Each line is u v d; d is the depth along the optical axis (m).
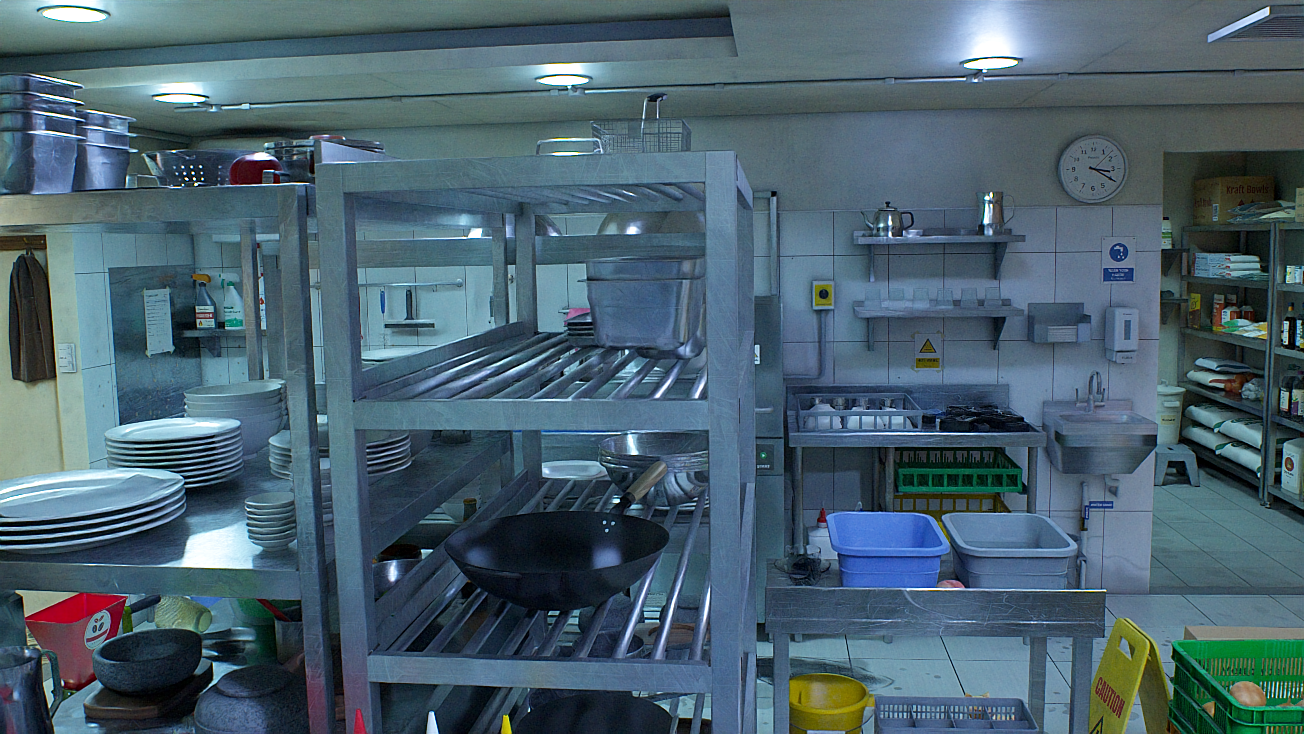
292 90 3.822
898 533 3.018
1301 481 6.091
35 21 3.212
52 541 1.578
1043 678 3.018
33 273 4.446
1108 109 4.694
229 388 2.390
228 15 3.241
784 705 2.670
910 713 3.039
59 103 1.619
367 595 1.483
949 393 4.899
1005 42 3.154
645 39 3.500
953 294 4.863
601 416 1.402
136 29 3.390
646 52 3.382
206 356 5.321
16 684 1.601
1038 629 2.555
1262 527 5.975
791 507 5.061
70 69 3.744
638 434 2.457
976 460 4.935
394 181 1.399
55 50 3.677
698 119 4.910
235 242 5.057
